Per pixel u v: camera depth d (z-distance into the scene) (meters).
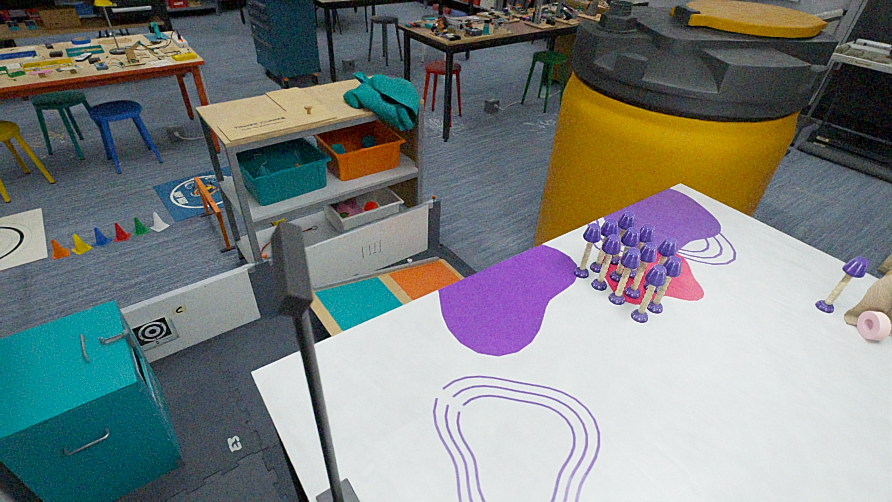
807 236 2.886
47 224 2.681
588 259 1.284
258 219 2.001
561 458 0.892
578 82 1.999
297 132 1.905
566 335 1.139
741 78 1.568
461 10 7.700
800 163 3.688
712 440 0.934
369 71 5.055
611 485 0.855
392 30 6.488
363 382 1.010
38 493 1.334
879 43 3.642
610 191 1.969
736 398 1.015
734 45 1.714
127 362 1.384
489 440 0.915
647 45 1.794
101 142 3.507
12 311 2.151
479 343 1.109
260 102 2.087
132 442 1.437
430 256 2.571
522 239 2.746
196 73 3.081
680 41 1.692
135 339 1.684
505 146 3.723
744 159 1.757
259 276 2.049
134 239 2.604
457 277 2.401
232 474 1.596
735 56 1.626
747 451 0.918
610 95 1.846
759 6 1.999
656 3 5.291
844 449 0.930
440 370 1.043
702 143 1.724
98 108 3.064
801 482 0.873
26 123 3.713
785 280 1.337
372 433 0.917
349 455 0.881
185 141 3.574
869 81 3.883
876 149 3.746
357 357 1.062
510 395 0.998
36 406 1.260
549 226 2.374
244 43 5.708
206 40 5.746
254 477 1.591
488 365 1.059
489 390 1.006
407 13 7.367
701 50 1.683
